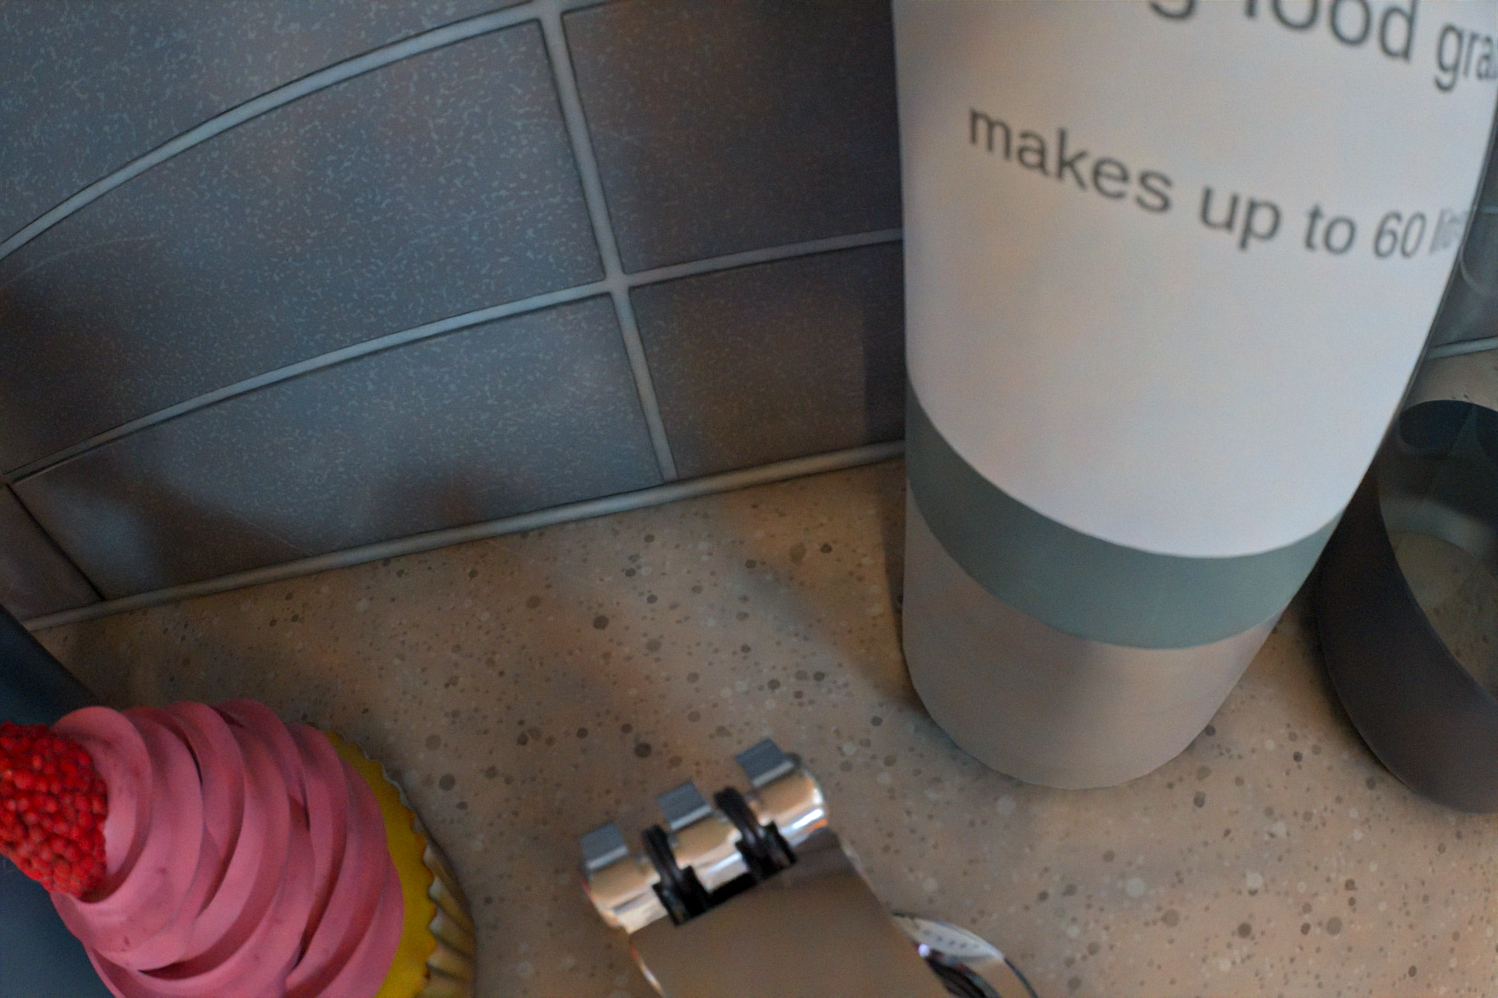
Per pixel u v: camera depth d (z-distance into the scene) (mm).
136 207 104
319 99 101
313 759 96
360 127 106
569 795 132
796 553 162
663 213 128
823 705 139
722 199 128
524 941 114
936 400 82
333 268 123
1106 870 110
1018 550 82
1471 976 75
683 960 64
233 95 95
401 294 130
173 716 84
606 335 144
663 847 71
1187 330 53
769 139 121
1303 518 66
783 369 156
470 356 142
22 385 120
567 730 141
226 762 83
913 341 85
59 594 168
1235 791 114
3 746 57
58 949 79
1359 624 108
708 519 170
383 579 171
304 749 96
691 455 169
